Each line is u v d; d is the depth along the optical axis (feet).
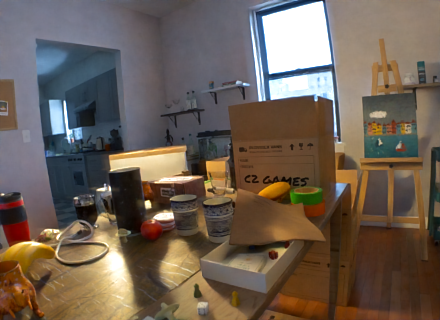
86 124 15.139
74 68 16.378
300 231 1.959
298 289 4.903
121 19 9.751
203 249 2.158
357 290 4.800
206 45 10.281
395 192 7.318
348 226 4.222
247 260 1.774
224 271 1.616
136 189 2.580
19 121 6.857
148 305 1.429
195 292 1.497
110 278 1.753
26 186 7.043
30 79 7.062
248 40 9.245
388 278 4.961
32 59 7.059
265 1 8.591
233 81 9.400
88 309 1.383
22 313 1.303
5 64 6.397
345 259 4.320
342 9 7.251
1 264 1.256
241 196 2.475
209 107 10.692
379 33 6.806
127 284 1.668
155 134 11.436
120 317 1.315
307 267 4.733
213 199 2.423
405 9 6.235
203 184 3.997
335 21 7.455
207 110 10.771
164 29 11.380
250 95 9.597
